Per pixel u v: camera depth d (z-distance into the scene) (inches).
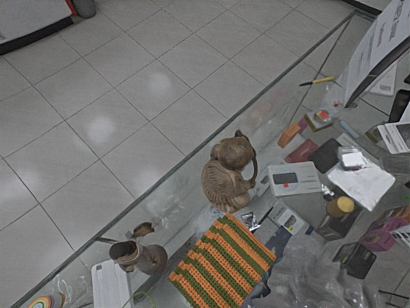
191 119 77.01
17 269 60.17
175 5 98.69
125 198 66.65
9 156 71.84
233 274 24.18
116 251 14.46
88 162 71.01
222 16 96.11
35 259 60.83
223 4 98.98
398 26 25.53
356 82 29.85
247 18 95.63
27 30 84.90
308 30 92.78
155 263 20.22
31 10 82.67
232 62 86.58
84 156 71.78
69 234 62.96
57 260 60.60
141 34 92.13
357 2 95.85
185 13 96.83
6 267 60.46
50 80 83.14
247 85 82.45
